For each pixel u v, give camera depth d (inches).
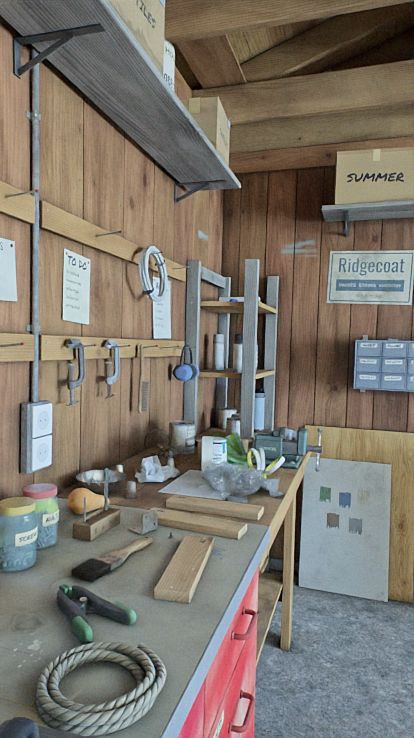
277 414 121.74
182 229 96.68
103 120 66.71
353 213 107.65
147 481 63.77
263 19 73.00
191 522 48.29
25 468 52.74
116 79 56.58
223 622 33.15
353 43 110.28
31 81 52.62
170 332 92.09
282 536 122.70
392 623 101.60
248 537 46.92
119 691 26.03
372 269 113.81
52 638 30.43
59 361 59.21
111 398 71.88
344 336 116.32
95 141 64.97
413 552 110.54
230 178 88.28
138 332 79.63
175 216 92.88
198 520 48.89
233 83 104.14
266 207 120.41
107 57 52.38
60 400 59.75
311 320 118.38
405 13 96.22
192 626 32.01
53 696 24.35
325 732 72.78
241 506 53.48
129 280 75.84
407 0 68.32
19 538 38.62
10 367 51.05
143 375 77.03
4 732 16.91
